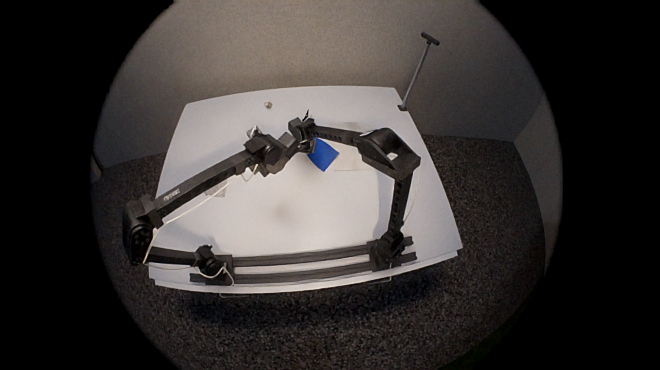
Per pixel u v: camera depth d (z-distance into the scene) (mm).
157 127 1577
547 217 1689
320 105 1336
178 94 1348
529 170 2217
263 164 682
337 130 645
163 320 1082
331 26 1130
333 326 1301
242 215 936
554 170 1490
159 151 1884
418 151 1209
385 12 1029
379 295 1435
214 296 1316
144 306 1079
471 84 1589
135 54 744
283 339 1219
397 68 1480
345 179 1071
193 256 543
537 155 1964
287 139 611
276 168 619
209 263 605
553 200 1532
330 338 1251
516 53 999
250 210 952
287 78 1485
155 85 1167
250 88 1504
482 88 1618
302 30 1136
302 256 832
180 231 858
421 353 1164
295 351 1176
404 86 1655
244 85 1465
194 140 1135
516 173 2207
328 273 810
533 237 1698
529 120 2008
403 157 476
